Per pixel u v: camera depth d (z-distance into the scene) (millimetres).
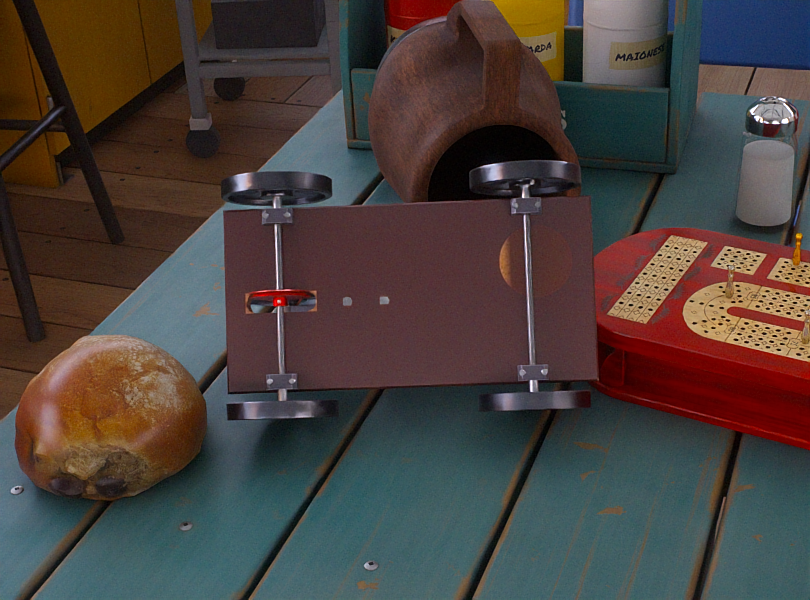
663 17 981
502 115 807
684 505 669
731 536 647
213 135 2819
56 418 680
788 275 768
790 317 730
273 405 691
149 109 3096
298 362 727
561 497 679
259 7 2721
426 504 680
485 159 975
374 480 699
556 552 644
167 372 702
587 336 721
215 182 2743
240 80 3083
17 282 2206
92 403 681
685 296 755
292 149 1061
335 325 728
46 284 2417
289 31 2743
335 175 1016
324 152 1053
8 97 2679
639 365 738
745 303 745
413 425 738
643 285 767
